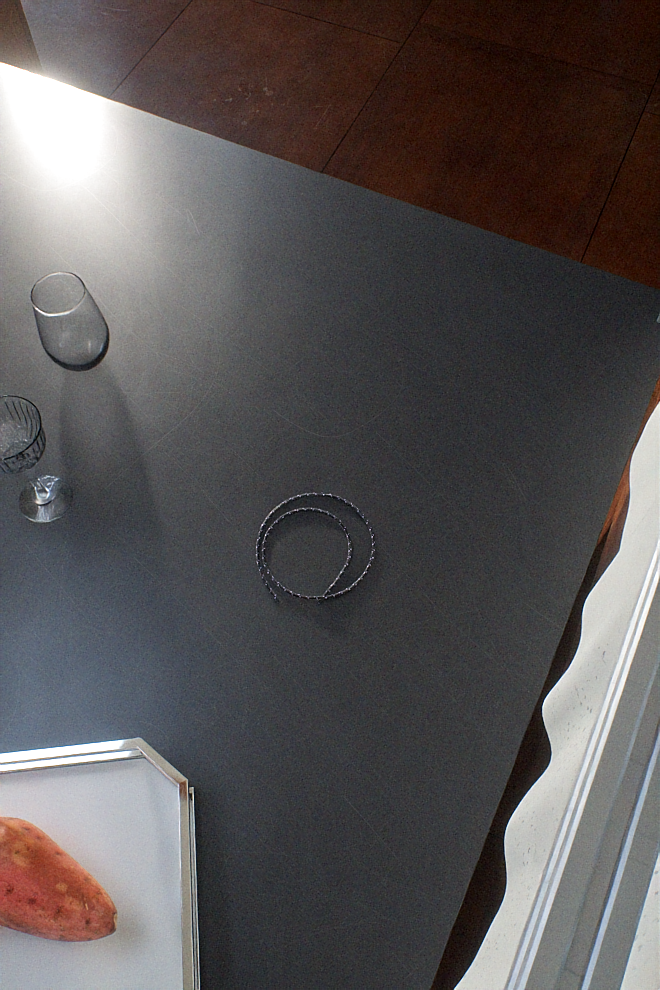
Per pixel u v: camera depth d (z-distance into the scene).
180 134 1.354
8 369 1.141
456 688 0.939
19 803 0.873
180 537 1.025
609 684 0.351
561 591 0.993
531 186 2.380
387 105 2.538
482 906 1.534
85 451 1.081
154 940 0.815
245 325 1.175
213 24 2.717
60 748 0.858
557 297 1.199
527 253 1.237
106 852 0.852
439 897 0.842
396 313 1.185
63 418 1.104
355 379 1.133
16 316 1.183
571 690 0.815
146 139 1.349
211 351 1.155
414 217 1.270
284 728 0.919
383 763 0.902
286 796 0.886
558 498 1.050
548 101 2.546
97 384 1.129
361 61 2.632
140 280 1.213
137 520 1.036
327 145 2.457
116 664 0.952
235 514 1.039
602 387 1.127
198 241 1.248
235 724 0.921
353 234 1.254
